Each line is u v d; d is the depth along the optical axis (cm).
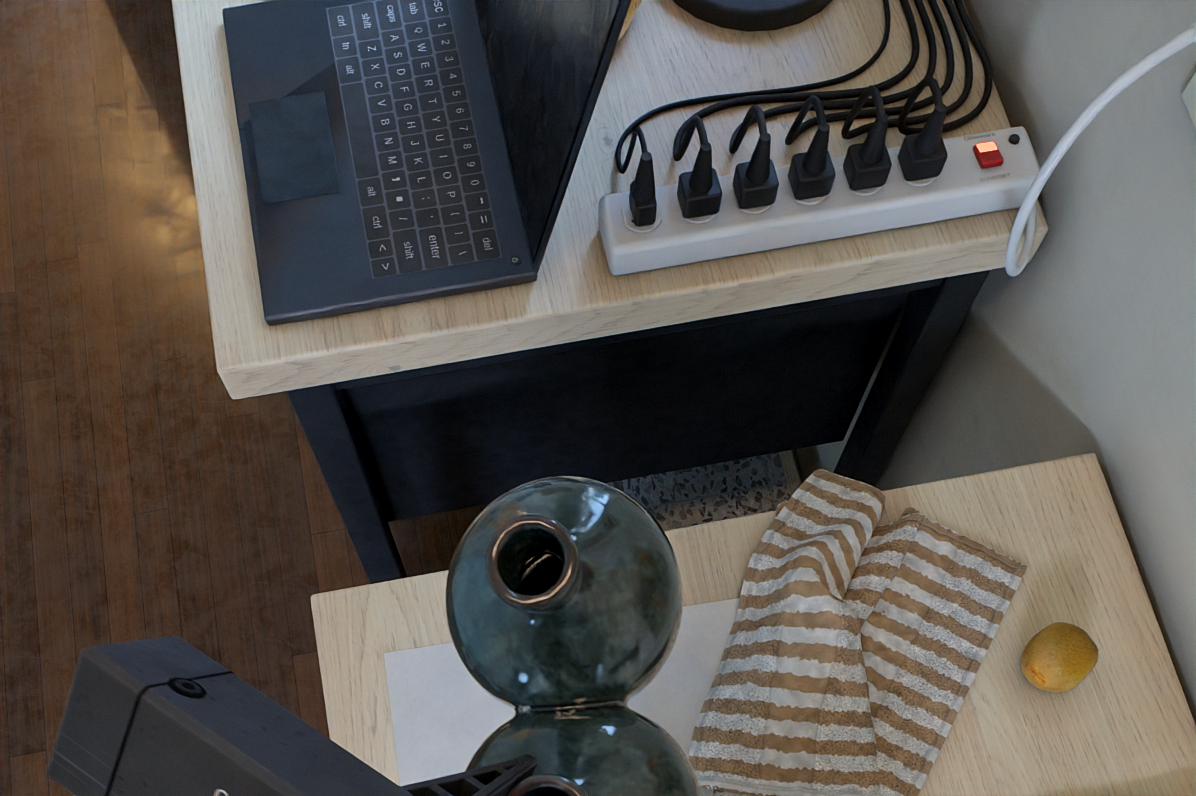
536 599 33.4
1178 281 69.2
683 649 75.3
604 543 36.6
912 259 80.4
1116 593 76.5
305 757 18.5
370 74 82.7
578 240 80.0
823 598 69.8
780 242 78.7
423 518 162.8
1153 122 68.8
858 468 114.7
